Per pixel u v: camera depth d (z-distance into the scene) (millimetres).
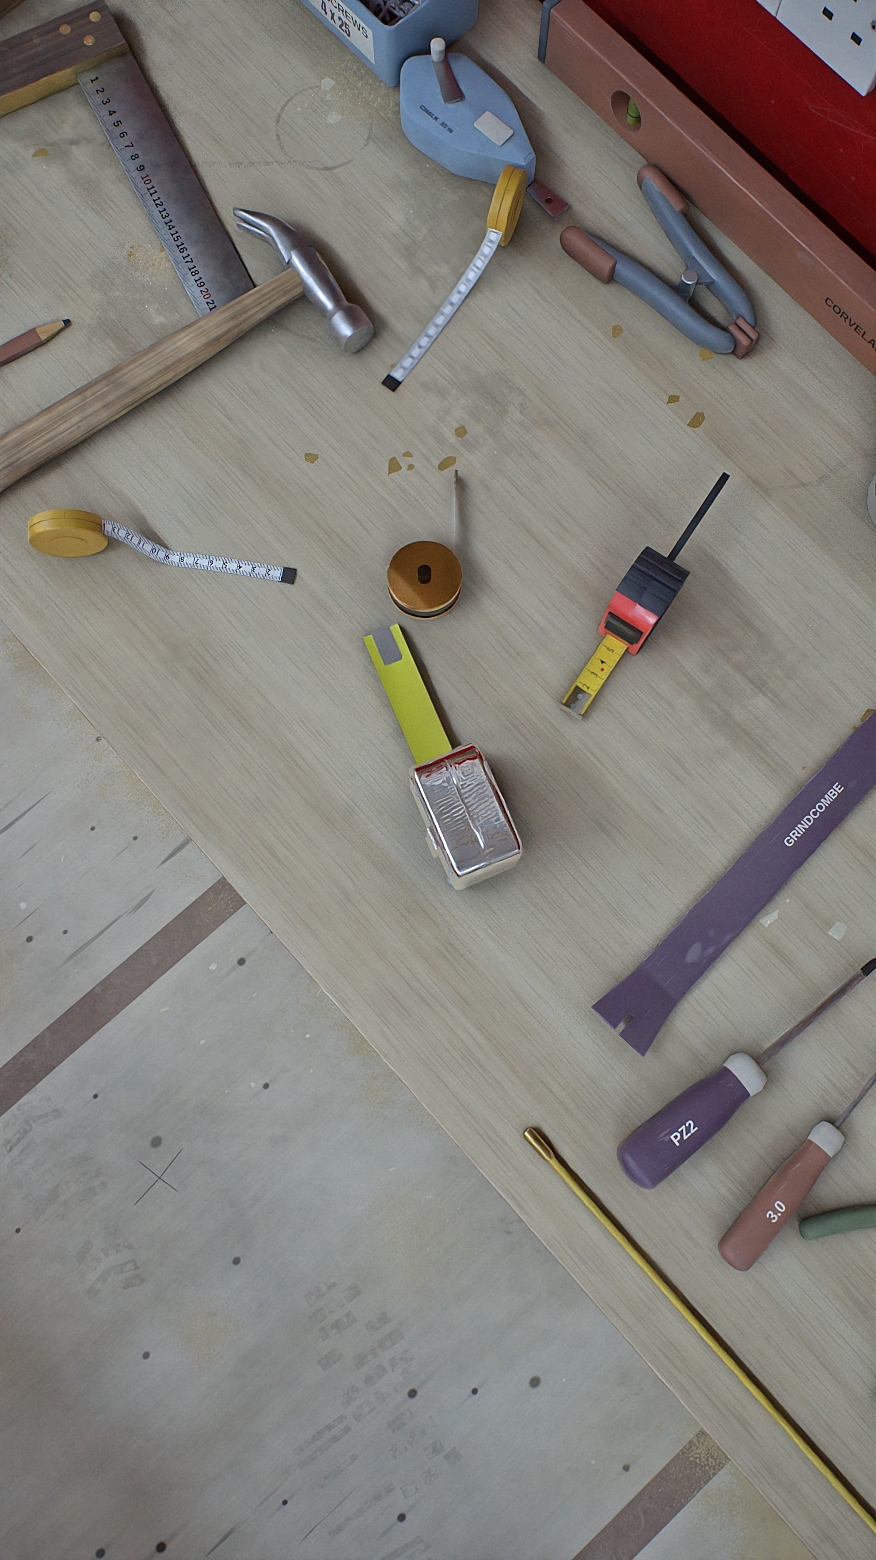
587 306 829
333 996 742
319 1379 1442
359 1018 739
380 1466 1423
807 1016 727
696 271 815
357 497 804
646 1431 1429
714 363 821
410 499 803
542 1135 725
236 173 851
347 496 804
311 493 805
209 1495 1419
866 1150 722
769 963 744
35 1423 1435
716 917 743
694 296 830
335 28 861
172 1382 1442
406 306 830
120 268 837
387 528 800
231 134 857
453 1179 1484
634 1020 727
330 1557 1405
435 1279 1463
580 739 771
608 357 822
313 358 823
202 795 766
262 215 816
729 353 822
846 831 759
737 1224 702
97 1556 1407
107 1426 1434
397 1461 1424
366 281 834
